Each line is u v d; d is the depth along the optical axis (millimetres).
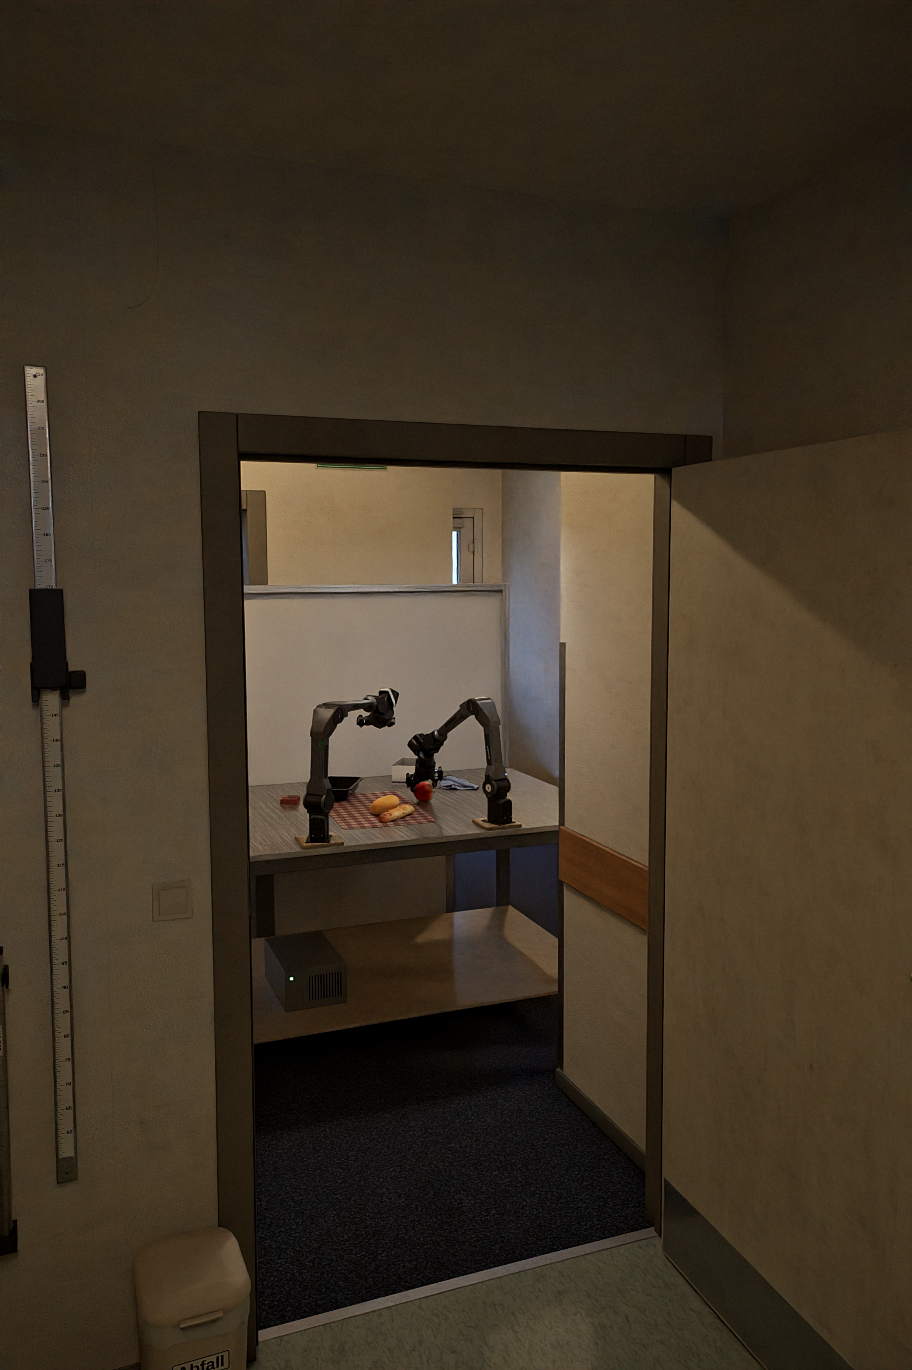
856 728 2012
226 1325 2091
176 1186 2322
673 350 2572
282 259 2222
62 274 2076
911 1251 1944
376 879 4717
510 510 8181
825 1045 2134
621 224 2492
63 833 2147
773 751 2247
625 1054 3219
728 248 2597
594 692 3303
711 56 1776
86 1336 2283
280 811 3948
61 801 2140
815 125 2055
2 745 2114
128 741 2199
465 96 1914
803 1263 2232
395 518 4596
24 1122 2196
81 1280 2268
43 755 2120
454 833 3608
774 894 2264
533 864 6360
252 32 1692
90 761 2176
